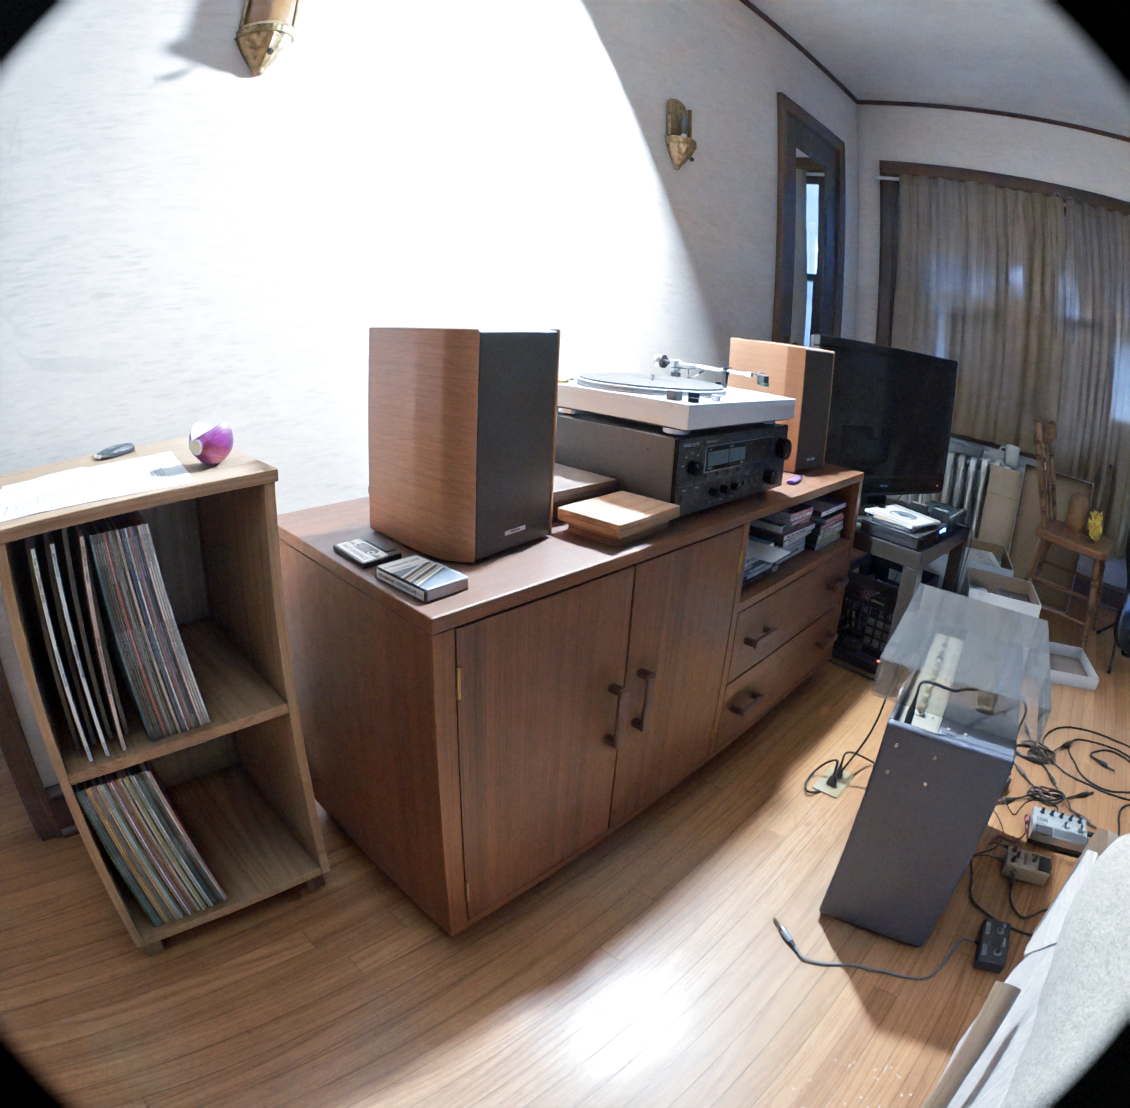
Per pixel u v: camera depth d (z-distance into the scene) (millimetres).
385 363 964
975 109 2400
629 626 1102
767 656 1571
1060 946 391
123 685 951
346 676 1006
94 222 880
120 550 745
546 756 1028
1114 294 2123
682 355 2233
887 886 975
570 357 1859
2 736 937
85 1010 682
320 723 1139
